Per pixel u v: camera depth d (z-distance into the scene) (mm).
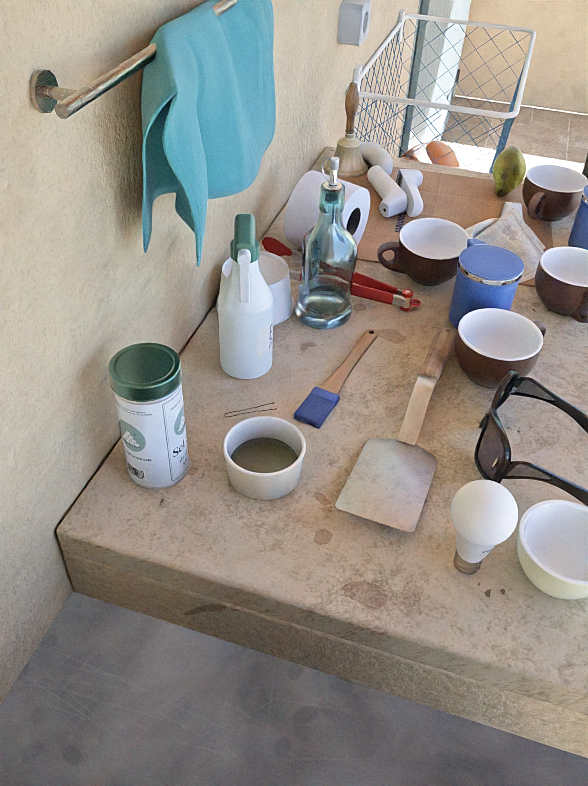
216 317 1007
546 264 1061
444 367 943
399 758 480
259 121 848
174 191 780
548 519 713
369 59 1688
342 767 474
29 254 584
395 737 490
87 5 582
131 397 679
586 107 4072
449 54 3158
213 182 763
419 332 998
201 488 774
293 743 485
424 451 824
